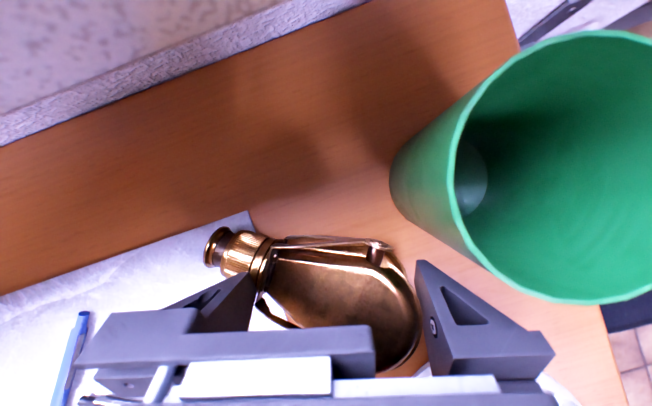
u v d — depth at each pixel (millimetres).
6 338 180
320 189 166
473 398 57
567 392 134
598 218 93
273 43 162
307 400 61
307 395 65
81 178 173
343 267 123
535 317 165
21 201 176
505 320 95
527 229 116
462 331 93
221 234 148
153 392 70
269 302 170
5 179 176
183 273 171
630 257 77
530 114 109
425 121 161
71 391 181
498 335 91
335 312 124
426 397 59
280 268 137
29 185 176
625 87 78
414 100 160
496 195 148
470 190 159
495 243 117
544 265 91
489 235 128
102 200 174
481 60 157
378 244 135
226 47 159
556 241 100
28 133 176
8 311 179
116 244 175
